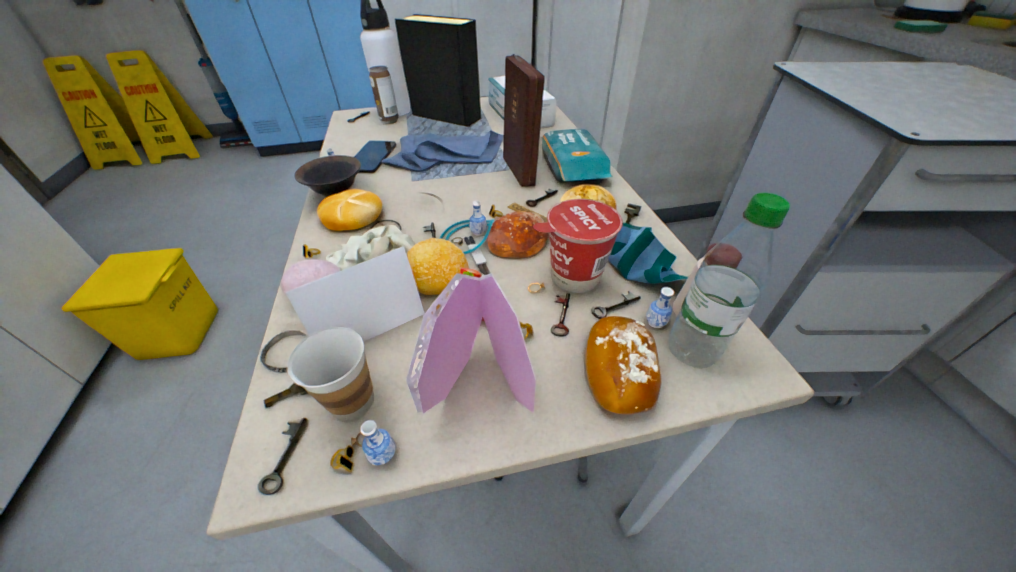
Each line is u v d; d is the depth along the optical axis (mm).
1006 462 1056
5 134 1993
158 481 1055
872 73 807
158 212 2064
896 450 1088
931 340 923
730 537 942
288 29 2088
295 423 410
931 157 604
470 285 406
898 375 1267
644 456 1090
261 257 1768
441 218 702
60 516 991
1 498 946
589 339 458
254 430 412
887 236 834
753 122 1629
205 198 2163
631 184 1713
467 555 924
